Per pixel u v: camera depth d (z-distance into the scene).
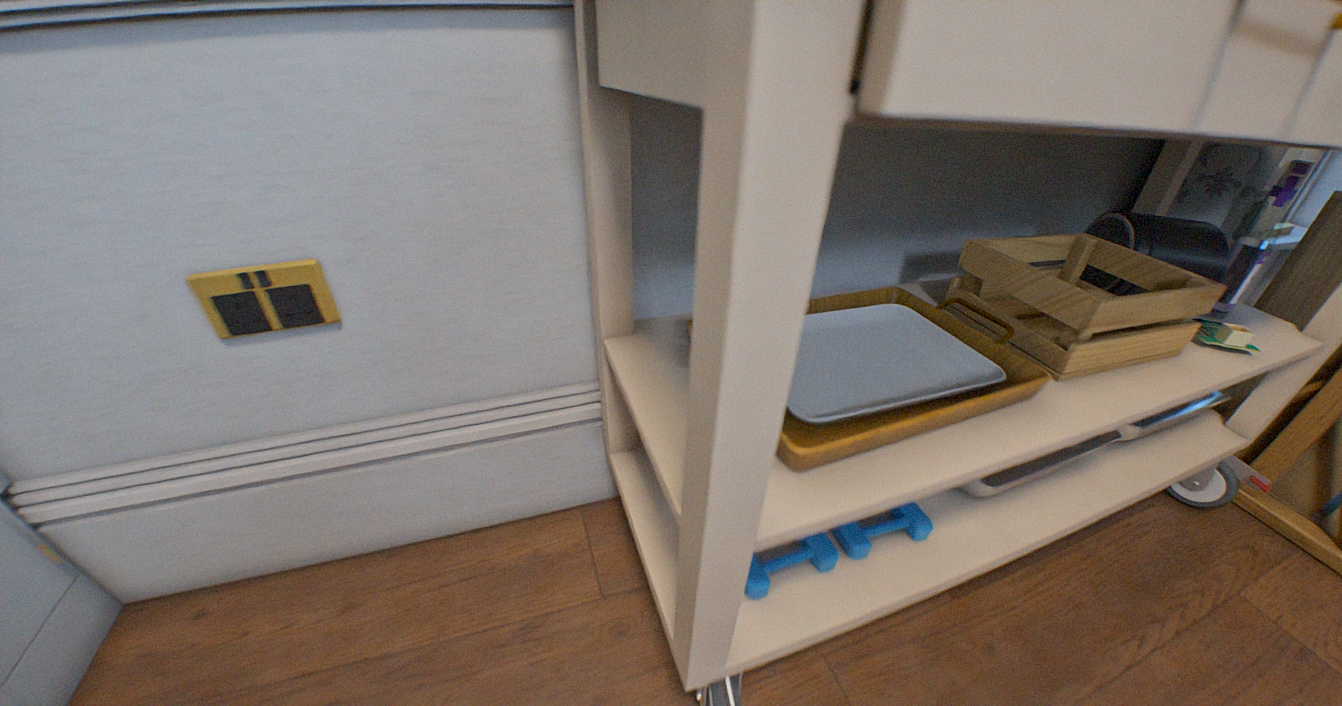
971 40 0.163
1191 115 0.222
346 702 0.586
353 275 0.561
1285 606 0.689
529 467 0.790
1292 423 0.779
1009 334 0.562
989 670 0.632
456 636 0.669
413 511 0.762
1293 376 0.706
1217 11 0.190
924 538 0.605
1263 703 0.572
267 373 0.589
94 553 0.612
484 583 0.742
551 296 0.663
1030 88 0.182
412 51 0.459
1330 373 0.751
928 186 0.765
